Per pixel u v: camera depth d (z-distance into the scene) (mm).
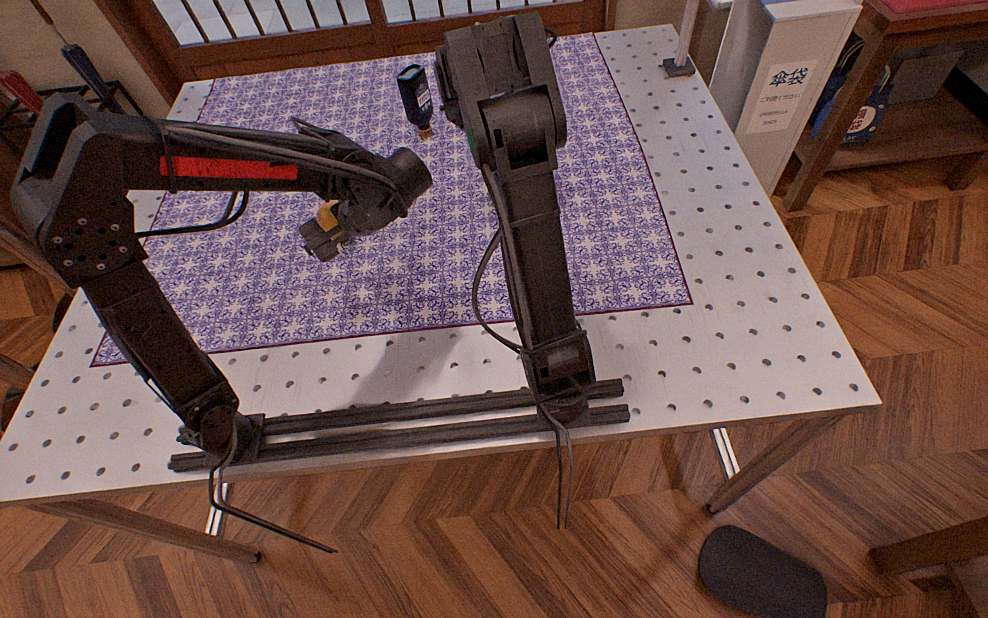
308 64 1883
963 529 920
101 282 416
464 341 763
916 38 1324
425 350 759
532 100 431
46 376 785
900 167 1912
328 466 673
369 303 817
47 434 727
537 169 451
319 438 669
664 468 1341
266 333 798
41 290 1887
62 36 1560
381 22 1742
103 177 363
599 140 1008
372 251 882
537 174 454
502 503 1321
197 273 884
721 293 777
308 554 1286
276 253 897
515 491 1336
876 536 1212
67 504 776
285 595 1236
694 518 1265
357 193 552
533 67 427
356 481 1384
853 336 1521
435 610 1194
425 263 857
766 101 1279
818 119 1706
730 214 869
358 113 1126
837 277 1648
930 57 1686
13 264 1889
